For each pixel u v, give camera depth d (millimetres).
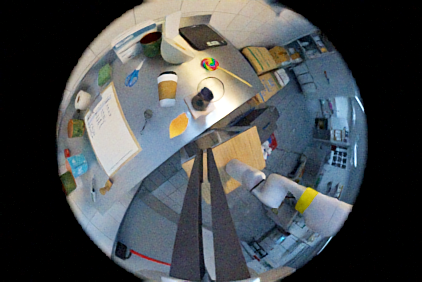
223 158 504
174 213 1174
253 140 554
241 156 538
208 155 85
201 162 80
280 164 1883
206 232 1251
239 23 322
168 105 270
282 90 1721
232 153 517
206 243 927
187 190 60
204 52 301
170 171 1175
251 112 1223
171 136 299
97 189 197
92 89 151
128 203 556
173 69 278
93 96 164
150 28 120
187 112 316
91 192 160
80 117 138
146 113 263
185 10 123
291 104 1877
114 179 241
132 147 263
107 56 113
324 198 84
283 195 215
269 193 234
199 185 66
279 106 1696
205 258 573
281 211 1779
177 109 304
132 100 248
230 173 465
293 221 1148
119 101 228
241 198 1607
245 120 1087
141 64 228
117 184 246
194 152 1250
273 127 1052
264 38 622
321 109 3591
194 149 1246
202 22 248
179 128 304
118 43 84
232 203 1556
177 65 280
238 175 398
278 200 214
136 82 241
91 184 180
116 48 96
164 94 238
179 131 305
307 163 1873
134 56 206
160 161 304
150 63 244
